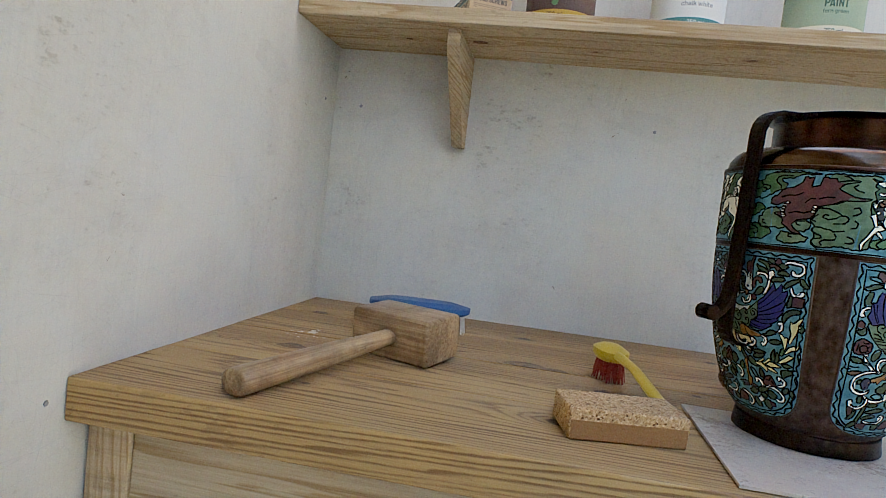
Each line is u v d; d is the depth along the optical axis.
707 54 0.909
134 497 0.594
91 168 0.562
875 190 0.511
